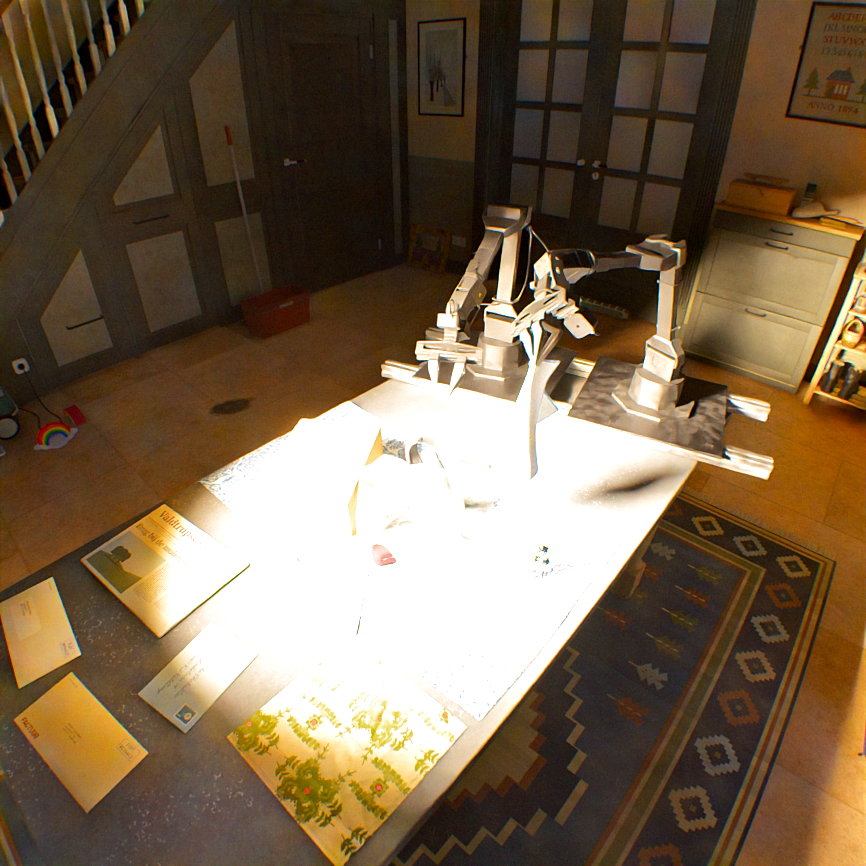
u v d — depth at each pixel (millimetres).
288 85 3419
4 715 714
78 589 923
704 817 1247
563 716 1498
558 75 3456
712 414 1327
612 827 1243
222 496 1140
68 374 3095
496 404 1438
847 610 1767
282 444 1291
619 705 1521
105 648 825
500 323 1460
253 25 3039
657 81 3056
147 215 3086
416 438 1063
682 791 1306
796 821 1219
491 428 1356
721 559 1985
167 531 1041
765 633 1704
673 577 1919
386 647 845
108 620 871
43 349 2922
